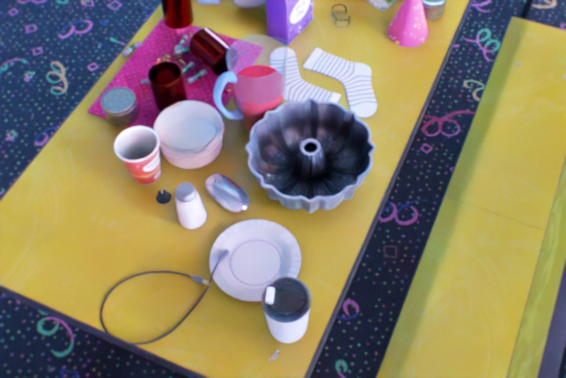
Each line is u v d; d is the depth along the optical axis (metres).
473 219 1.693
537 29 2.075
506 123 1.867
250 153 1.339
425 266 1.620
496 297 1.573
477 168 1.781
